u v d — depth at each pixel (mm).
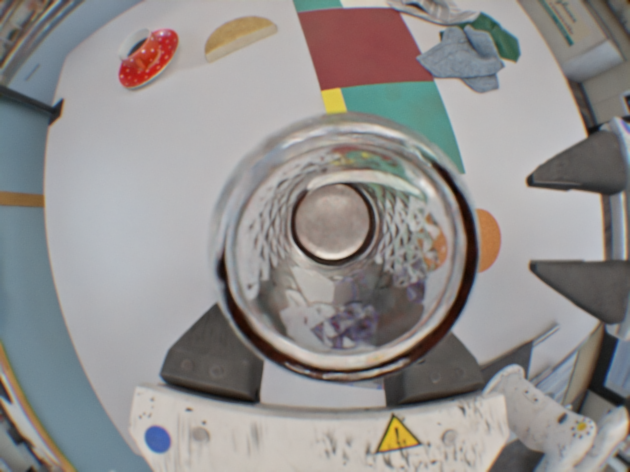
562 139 400
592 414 941
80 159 386
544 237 407
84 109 381
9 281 446
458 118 396
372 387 409
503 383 365
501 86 394
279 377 407
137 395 64
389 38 385
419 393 76
